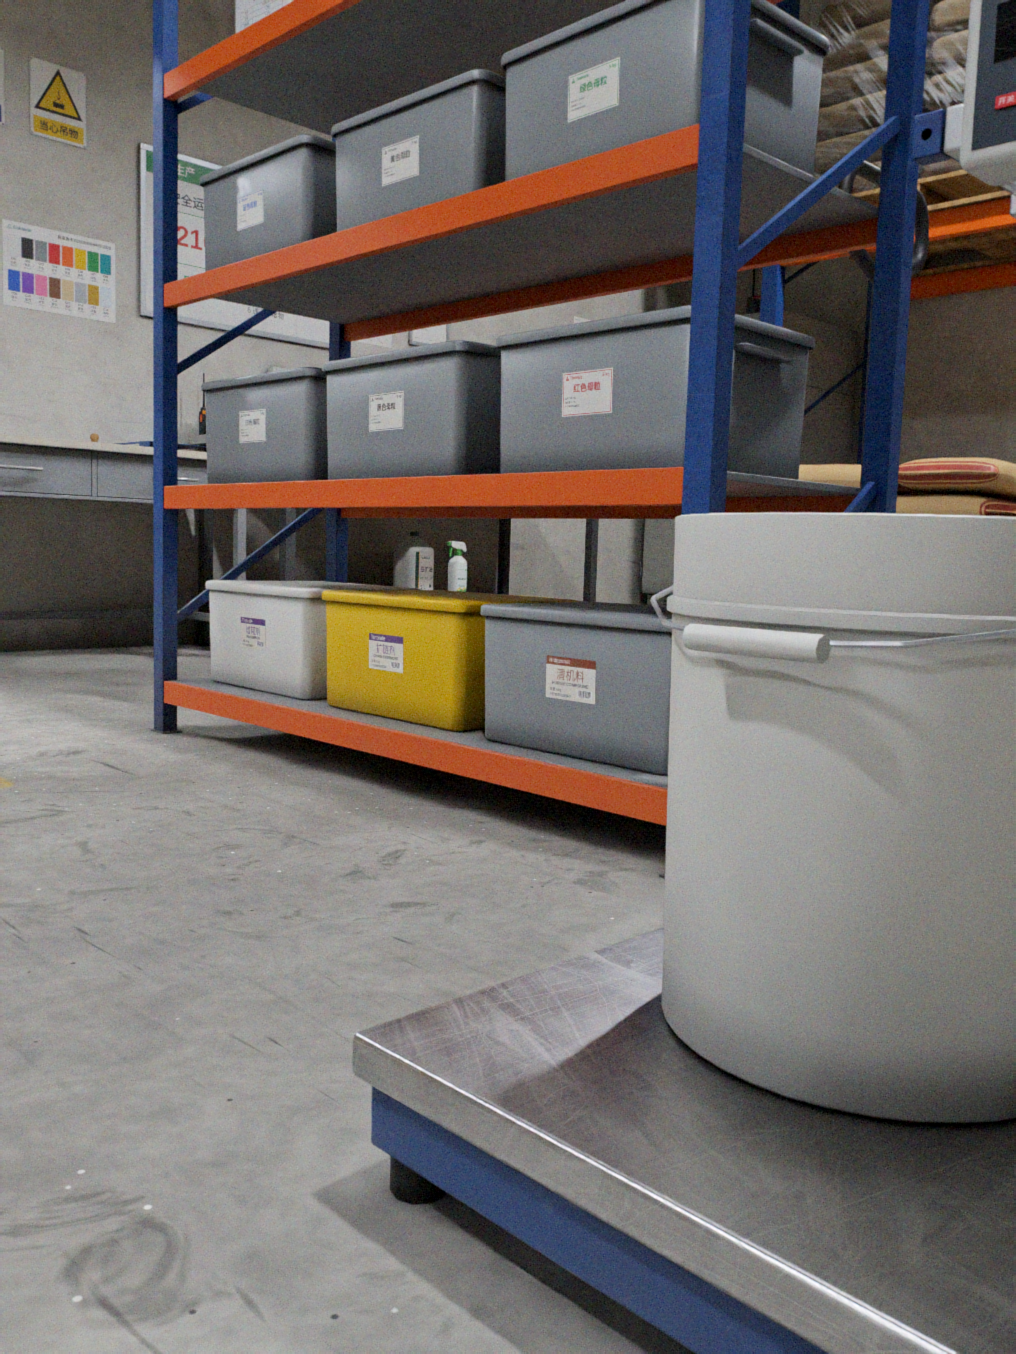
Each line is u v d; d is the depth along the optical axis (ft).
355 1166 2.604
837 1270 1.703
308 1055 3.161
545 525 20.020
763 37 5.160
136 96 14.160
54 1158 2.598
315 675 7.443
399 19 6.816
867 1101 2.157
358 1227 2.372
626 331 5.334
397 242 6.113
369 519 17.310
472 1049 2.414
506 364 5.919
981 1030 2.124
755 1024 2.261
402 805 6.241
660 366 5.205
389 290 7.787
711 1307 1.850
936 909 2.092
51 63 13.400
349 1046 3.226
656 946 3.083
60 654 13.574
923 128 4.271
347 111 8.291
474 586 18.967
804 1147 2.055
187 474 12.981
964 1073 2.130
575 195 5.191
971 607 2.025
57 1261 2.230
